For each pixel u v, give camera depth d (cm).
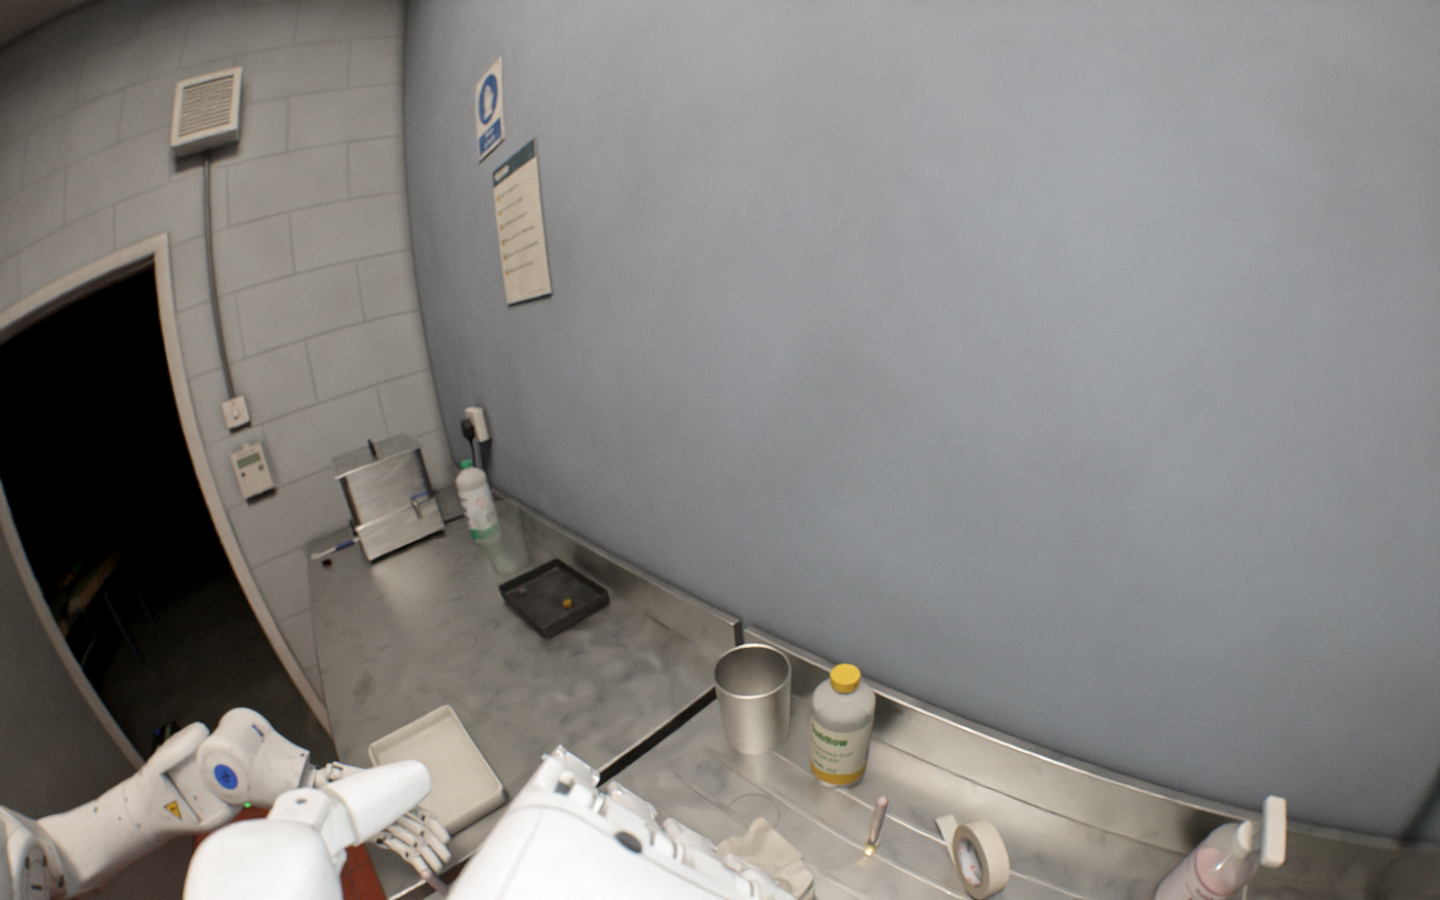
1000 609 44.4
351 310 130.5
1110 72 21.0
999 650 45.7
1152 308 26.8
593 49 54.1
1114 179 25.0
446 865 42.7
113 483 428.8
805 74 37.9
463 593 102.6
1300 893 15.3
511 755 60.9
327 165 107.7
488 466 138.6
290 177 99.4
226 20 52.4
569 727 66.4
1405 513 12.7
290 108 89.0
